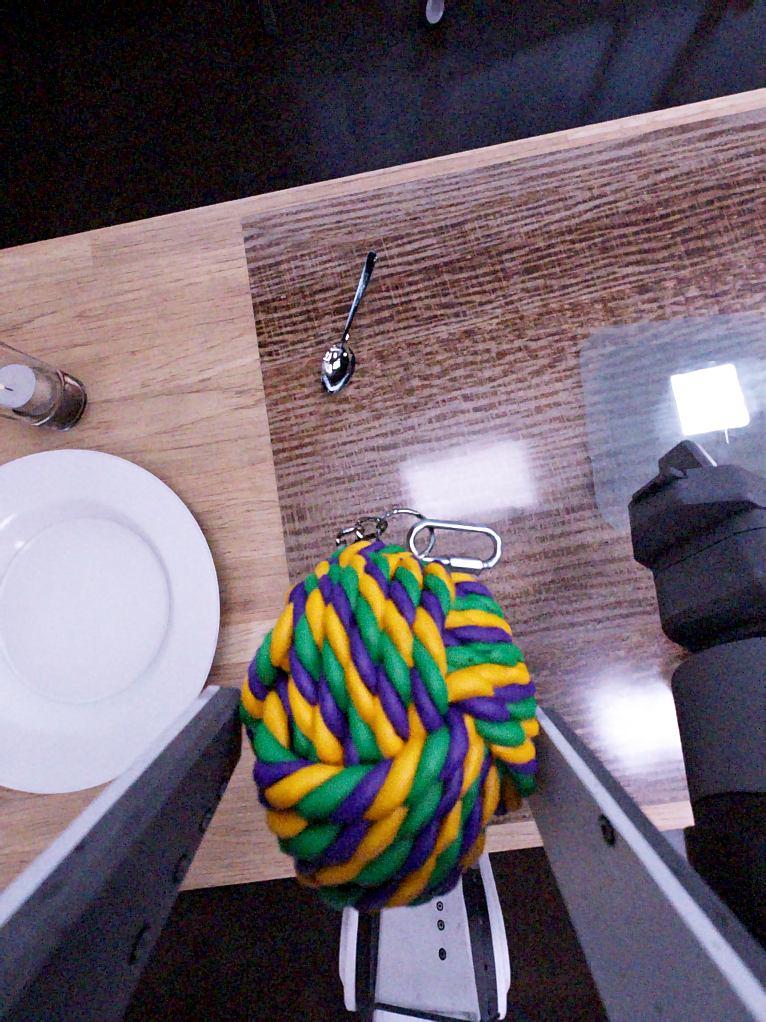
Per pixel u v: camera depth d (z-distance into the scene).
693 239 0.270
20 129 1.264
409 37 1.204
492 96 1.167
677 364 0.263
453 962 0.332
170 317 0.291
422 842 0.053
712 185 0.273
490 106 1.164
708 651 0.107
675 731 0.242
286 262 0.288
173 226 0.298
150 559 0.268
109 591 0.268
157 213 1.203
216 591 0.244
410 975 0.324
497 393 0.269
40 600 0.271
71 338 0.295
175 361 0.288
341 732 0.059
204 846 0.254
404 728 0.055
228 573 0.270
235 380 0.283
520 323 0.272
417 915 0.366
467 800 0.057
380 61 1.202
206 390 0.284
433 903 0.375
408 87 1.188
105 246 0.300
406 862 0.052
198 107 1.229
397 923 0.361
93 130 1.246
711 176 0.273
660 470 0.194
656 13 1.158
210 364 0.286
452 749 0.052
